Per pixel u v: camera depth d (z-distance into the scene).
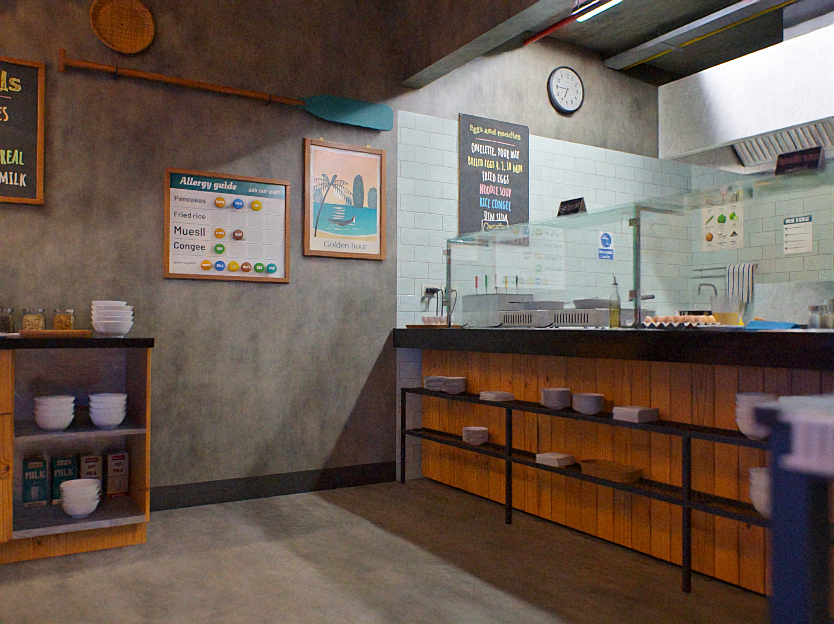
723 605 2.306
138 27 3.433
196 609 2.258
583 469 2.865
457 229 4.406
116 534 2.891
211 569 2.630
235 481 3.659
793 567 0.650
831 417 0.593
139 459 3.036
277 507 3.537
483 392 3.443
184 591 2.411
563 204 3.055
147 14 3.432
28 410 3.160
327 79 3.959
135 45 3.424
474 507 3.553
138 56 3.438
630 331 2.605
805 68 3.804
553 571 2.624
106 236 3.353
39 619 2.174
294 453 3.829
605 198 5.081
